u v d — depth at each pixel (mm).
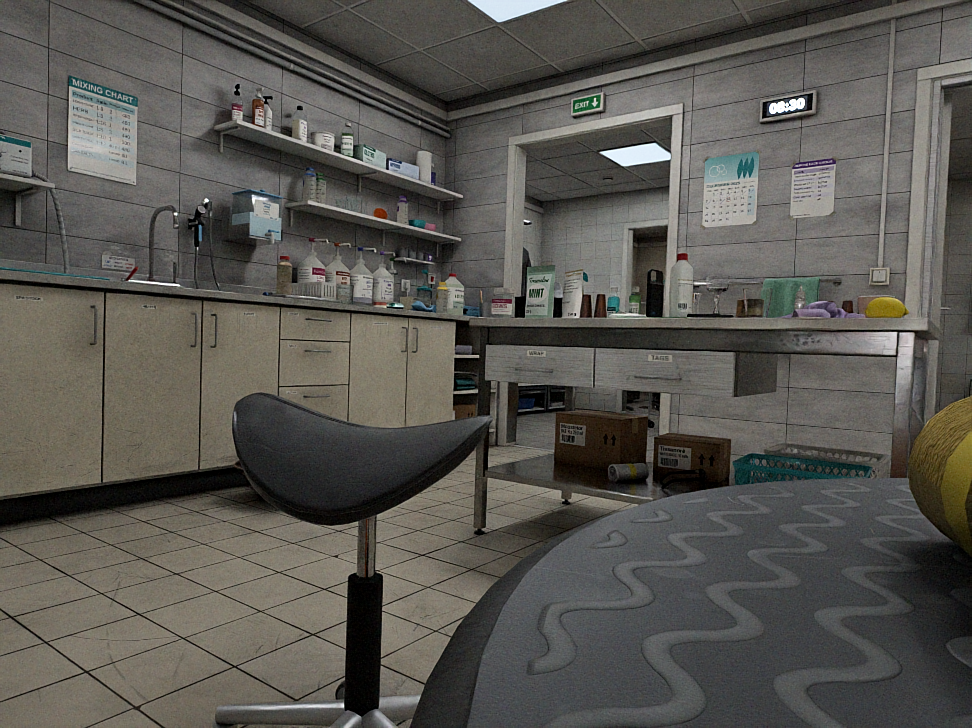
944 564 224
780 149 3583
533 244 8088
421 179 4575
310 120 3984
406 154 4663
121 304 2573
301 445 907
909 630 168
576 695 130
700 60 3809
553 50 4064
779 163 3586
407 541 2309
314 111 4005
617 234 7612
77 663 1372
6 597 1700
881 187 3302
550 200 8117
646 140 5712
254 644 1486
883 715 127
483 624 168
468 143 4866
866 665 147
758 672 142
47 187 2671
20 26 2768
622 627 163
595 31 3804
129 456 2625
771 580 202
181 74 3332
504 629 160
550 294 2294
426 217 4864
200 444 2867
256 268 3732
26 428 2332
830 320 1699
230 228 3508
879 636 163
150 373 2677
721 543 240
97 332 2507
